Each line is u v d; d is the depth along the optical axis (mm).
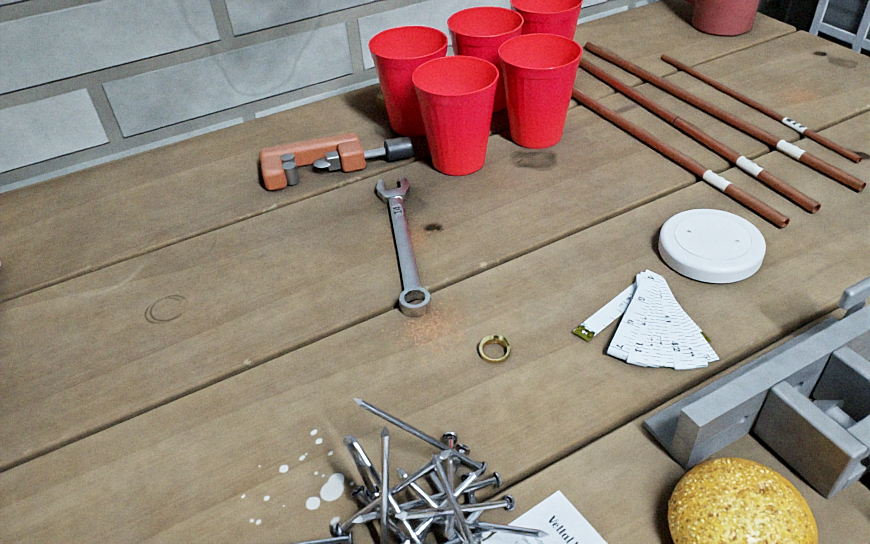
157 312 532
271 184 637
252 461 429
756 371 407
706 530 351
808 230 566
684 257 526
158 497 413
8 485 425
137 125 716
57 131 681
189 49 698
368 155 661
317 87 791
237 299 538
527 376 468
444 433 437
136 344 508
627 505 395
